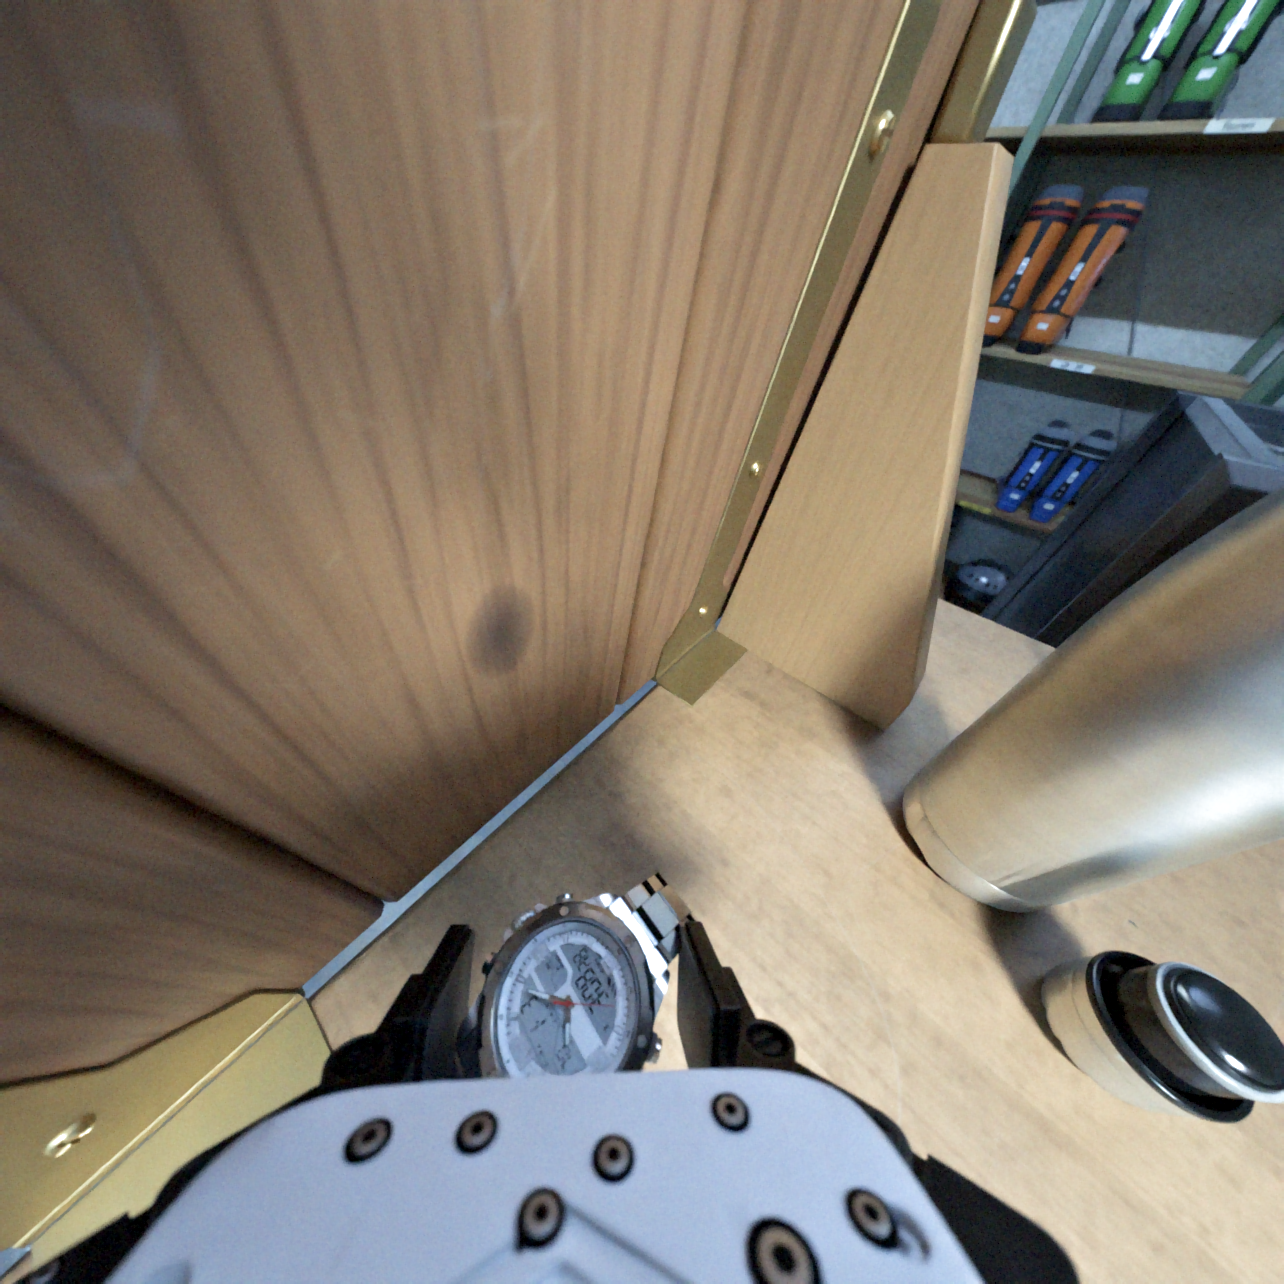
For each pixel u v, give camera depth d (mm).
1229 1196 136
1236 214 1114
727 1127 61
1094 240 1103
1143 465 972
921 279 149
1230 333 1206
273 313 50
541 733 187
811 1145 59
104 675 58
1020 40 123
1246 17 844
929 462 174
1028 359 1259
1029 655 314
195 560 59
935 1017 164
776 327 138
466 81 51
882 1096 148
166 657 63
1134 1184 137
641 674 249
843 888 194
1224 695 103
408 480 75
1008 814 157
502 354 74
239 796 87
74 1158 112
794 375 165
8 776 57
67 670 55
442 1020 103
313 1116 60
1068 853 146
